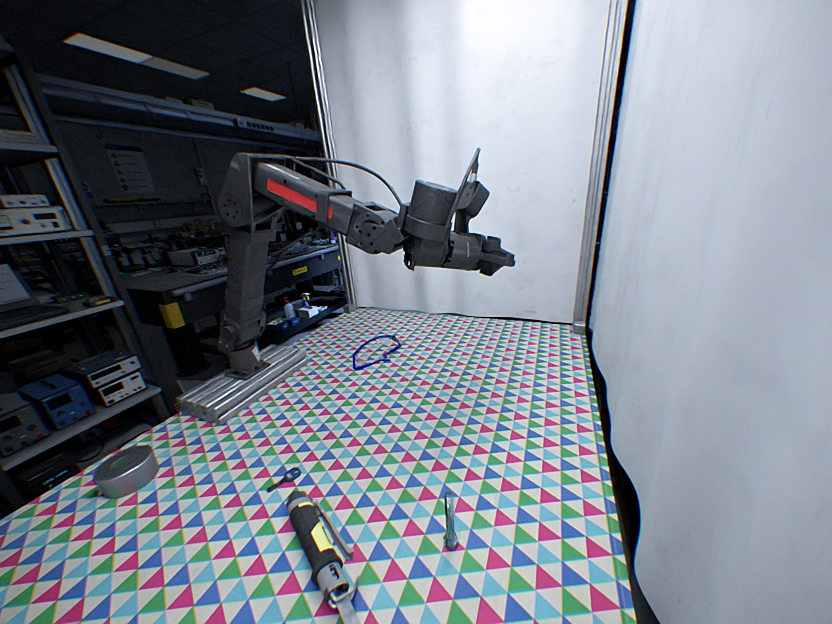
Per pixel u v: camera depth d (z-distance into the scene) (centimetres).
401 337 92.6
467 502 42.2
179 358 255.5
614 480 130.2
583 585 32.7
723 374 21.5
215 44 316.7
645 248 41.1
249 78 405.8
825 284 15.4
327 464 50.1
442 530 39.0
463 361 77.0
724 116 26.6
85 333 184.3
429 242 43.2
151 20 270.6
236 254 57.3
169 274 200.9
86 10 252.2
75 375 147.2
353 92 93.8
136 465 47.8
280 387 72.2
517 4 73.1
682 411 25.7
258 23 285.9
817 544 13.2
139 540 40.8
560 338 84.6
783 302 17.5
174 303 164.9
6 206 119.9
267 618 32.1
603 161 73.2
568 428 53.5
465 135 85.8
